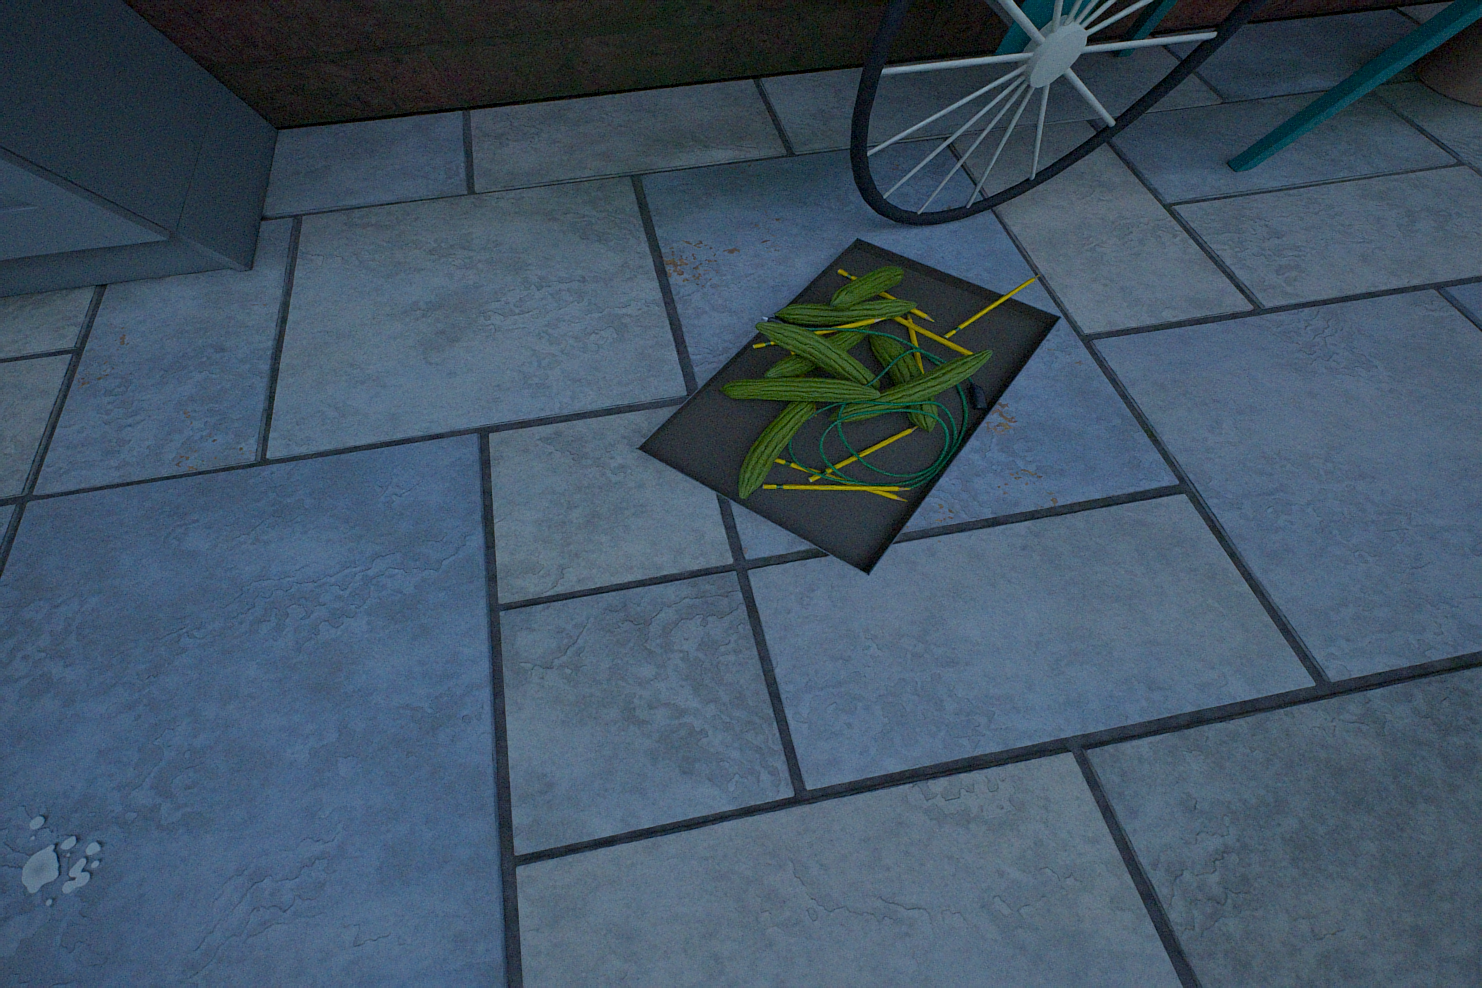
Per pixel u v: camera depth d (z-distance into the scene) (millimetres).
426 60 551
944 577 371
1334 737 326
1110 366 451
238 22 484
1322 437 418
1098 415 428
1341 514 390
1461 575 370
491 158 577
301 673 346
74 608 366
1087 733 331
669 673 345
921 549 380
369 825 309
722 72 628
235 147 527
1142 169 560
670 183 556
